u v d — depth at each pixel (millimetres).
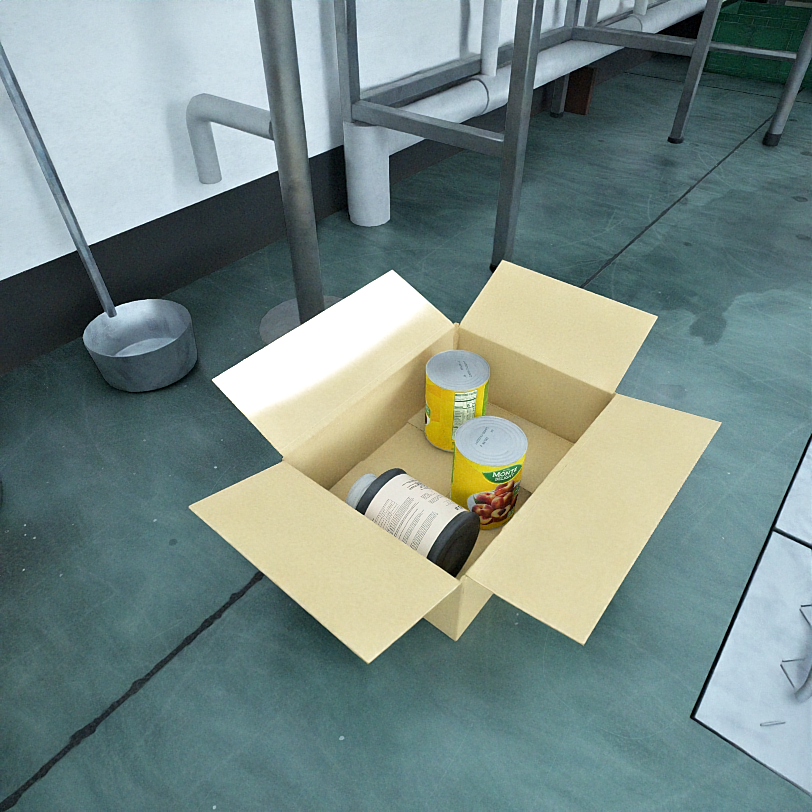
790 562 645
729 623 593
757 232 1218
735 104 1861
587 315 744
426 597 494
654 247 1171
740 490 718
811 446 773
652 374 881
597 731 519
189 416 815
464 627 581
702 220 1259
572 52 1595
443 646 576
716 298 1034
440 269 1109
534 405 781
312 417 652
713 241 1189
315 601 470
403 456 756
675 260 1133
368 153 1143
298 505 560
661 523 682
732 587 622
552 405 761
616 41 1566
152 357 811
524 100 901
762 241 1189
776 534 672
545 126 1709
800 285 1065
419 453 759
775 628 590
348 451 712
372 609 474
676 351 922
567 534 532
